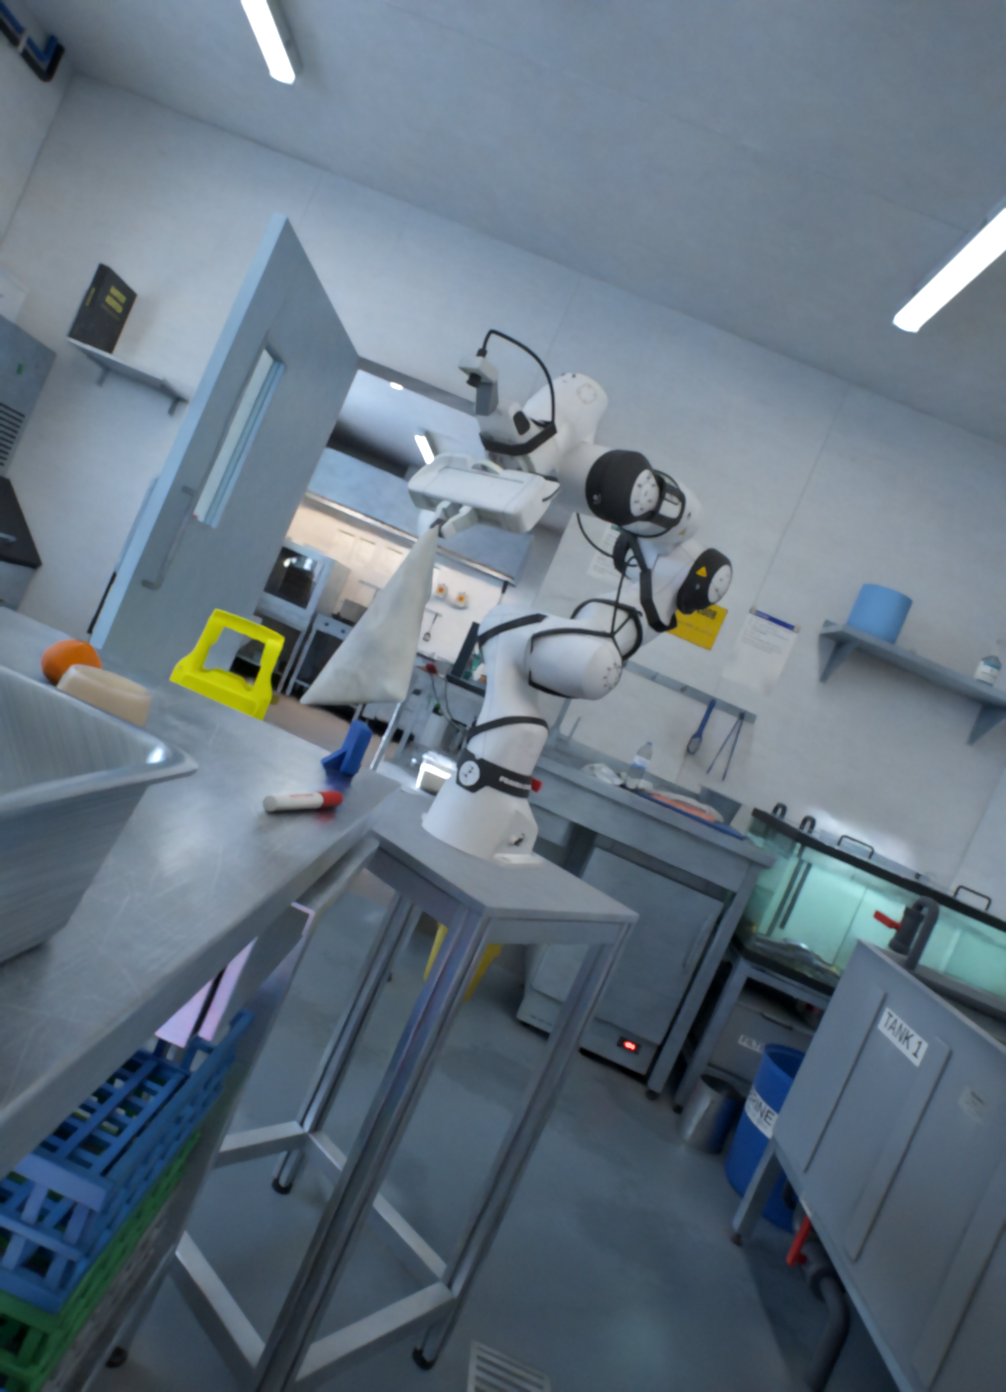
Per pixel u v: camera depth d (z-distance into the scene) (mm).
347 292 3551
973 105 1955
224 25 2858
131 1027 391
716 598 1499
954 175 2176
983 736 3420
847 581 3447
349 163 3410
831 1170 1868
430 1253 1483
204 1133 1187
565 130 2650
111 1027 365
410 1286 1587
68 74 3592
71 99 3611
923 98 1993
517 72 2484
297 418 3175
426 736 7528
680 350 3479
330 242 3554
